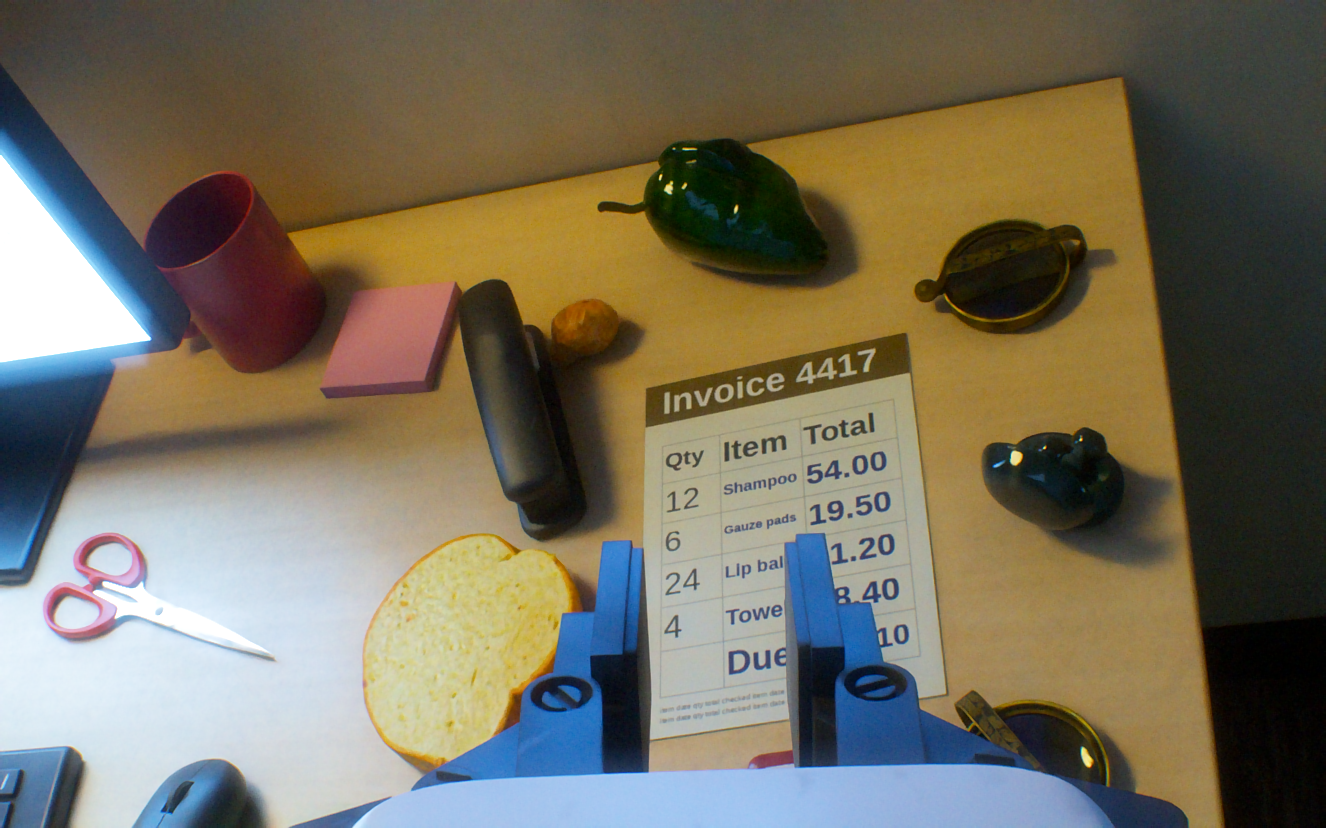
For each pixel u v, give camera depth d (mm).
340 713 786
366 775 757
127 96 963
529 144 964
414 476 867
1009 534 716
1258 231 956
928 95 900
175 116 973
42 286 819
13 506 954
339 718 784
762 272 849
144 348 854
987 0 842
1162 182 933
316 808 755
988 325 784
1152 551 685
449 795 187
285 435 924
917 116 903
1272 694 1379
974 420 761
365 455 891
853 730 208
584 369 872
